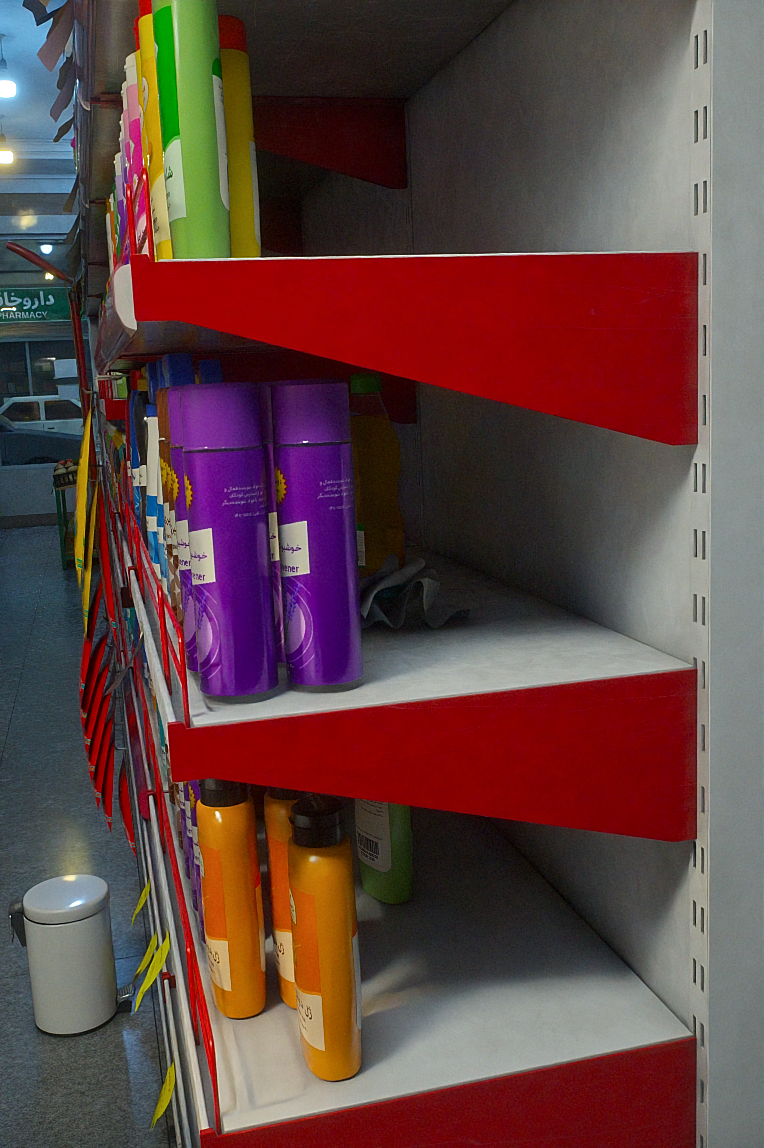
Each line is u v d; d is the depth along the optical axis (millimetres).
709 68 770
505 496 1228
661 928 954
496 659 904
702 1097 930
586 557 1037
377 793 803
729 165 781
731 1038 894
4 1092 1970
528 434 1148
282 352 1466
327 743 788
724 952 879
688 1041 904
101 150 1649
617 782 852
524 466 1166
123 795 2075
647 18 848
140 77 919
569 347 789
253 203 943
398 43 1197
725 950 879
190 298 719
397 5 1077
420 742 806
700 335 810
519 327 777
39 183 10351
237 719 773
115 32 1118
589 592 1037
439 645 961
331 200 1917
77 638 5676
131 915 2620
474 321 769
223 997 958
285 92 1374
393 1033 929
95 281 3499
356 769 796
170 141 741
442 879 1212
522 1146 879
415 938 1086
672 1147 916
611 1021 932
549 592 1130
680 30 805
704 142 784
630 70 880
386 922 1121
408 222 1485
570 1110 886
